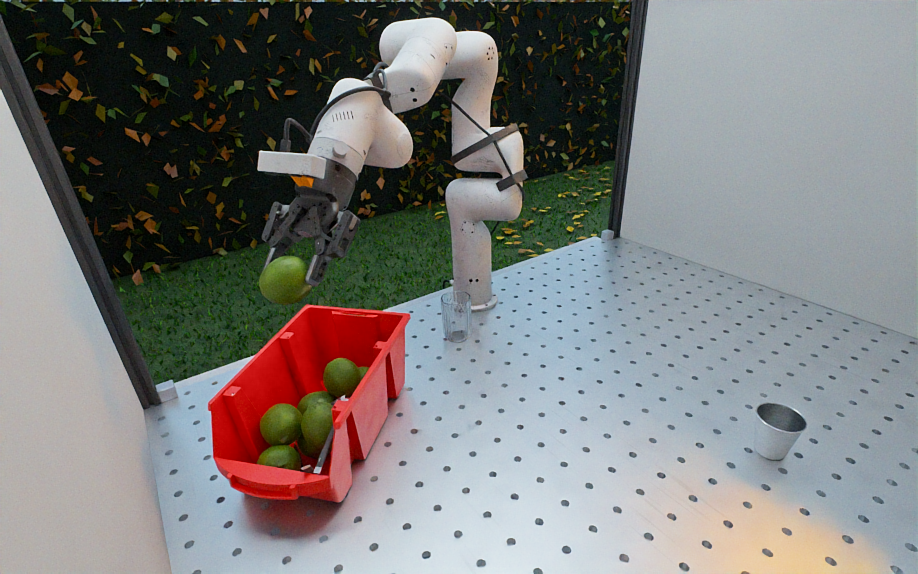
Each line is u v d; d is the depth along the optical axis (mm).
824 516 665
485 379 957
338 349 948
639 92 1378
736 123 1191
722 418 837
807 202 1116
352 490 732
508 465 764
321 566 628
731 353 1002
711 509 681
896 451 760
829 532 643
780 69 1082
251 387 764
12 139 611
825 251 1115
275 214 677
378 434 834
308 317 921
